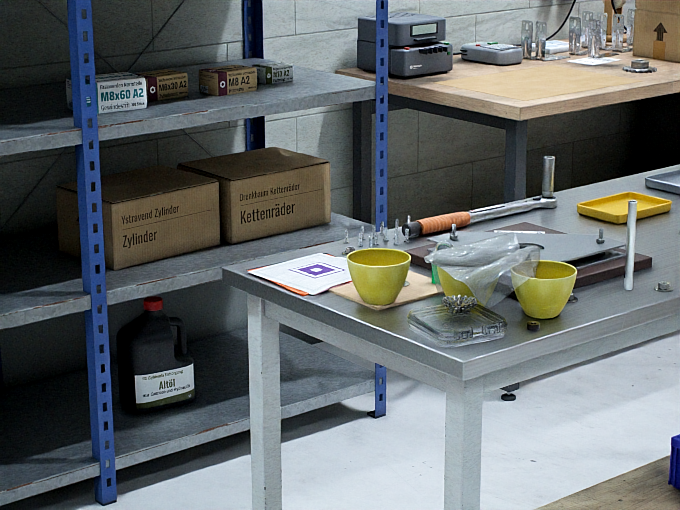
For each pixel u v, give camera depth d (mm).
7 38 3916
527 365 2246
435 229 2728
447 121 4980
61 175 4107
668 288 2410
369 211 4736
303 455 3987
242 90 3854
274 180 3992
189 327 4495
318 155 4664
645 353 4726
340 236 4020
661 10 4737
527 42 4782
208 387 4136
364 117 4637
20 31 3935
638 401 4341
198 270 3726
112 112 3611
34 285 3613
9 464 3652
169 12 4209
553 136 5323
